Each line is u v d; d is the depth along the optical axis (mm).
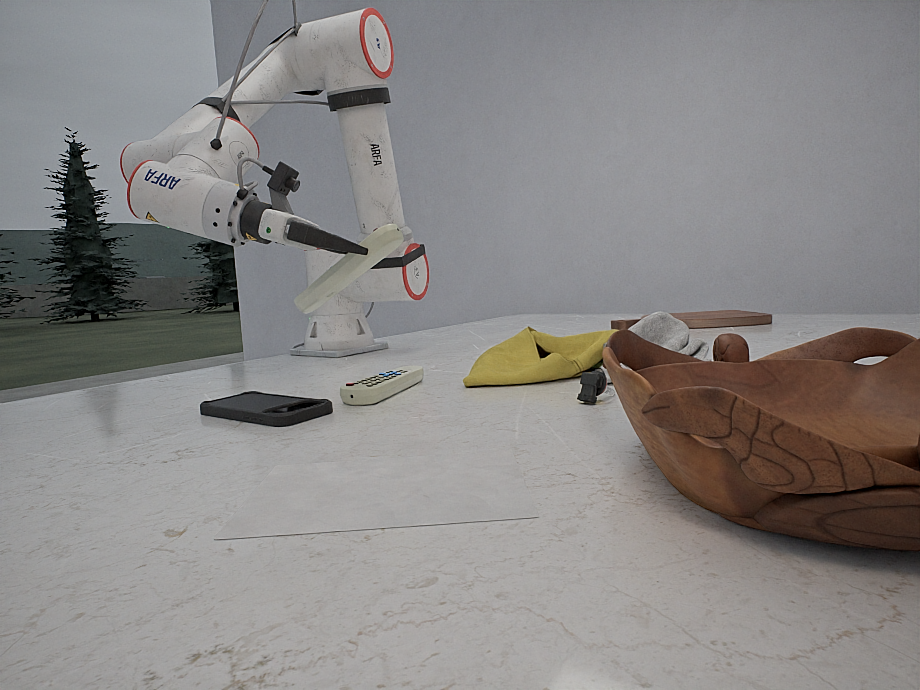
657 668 242
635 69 2134
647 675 238
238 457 563
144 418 750
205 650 269
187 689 244
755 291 1996
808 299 1910
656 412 358
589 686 234
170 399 867
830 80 1805
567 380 855
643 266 2204
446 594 306
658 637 262
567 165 2328
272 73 1067
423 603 299
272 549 367
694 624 270
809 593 290
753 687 229
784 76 1873
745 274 2008
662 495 420
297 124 3187
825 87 1815
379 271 1191
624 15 2133
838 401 540
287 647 269
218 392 902
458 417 673
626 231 2225
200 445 612
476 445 562
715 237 2048
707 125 2019
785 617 272
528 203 2447
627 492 429
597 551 343
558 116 2325
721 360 600
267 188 3395
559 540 359
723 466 334
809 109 1845
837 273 1855
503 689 235
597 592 300
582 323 1665
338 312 1254
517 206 2478
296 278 3345
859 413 517
